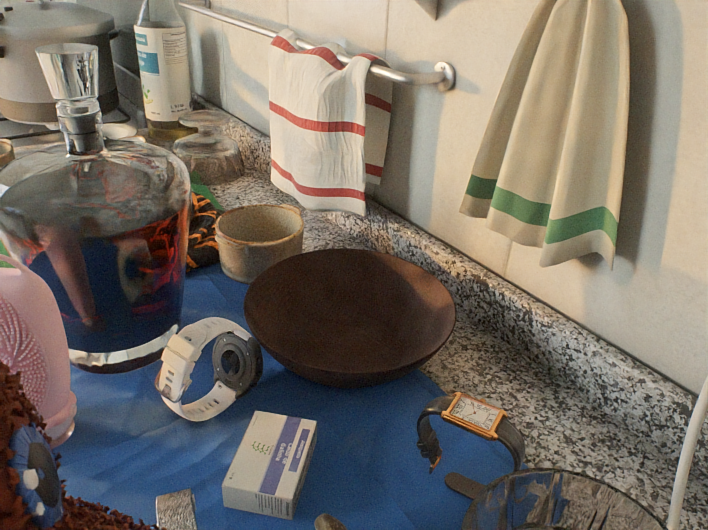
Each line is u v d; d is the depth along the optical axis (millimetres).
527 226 464
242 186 797
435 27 518
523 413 449
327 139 584
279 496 346
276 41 634
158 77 881
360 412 440
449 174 555
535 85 412
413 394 459
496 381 479
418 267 531
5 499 93
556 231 422
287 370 475
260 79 816
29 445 103
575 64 396
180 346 384
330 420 430
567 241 426
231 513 358
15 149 875
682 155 372
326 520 321
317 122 579
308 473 388
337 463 397
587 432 434
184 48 887
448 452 410
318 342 504
